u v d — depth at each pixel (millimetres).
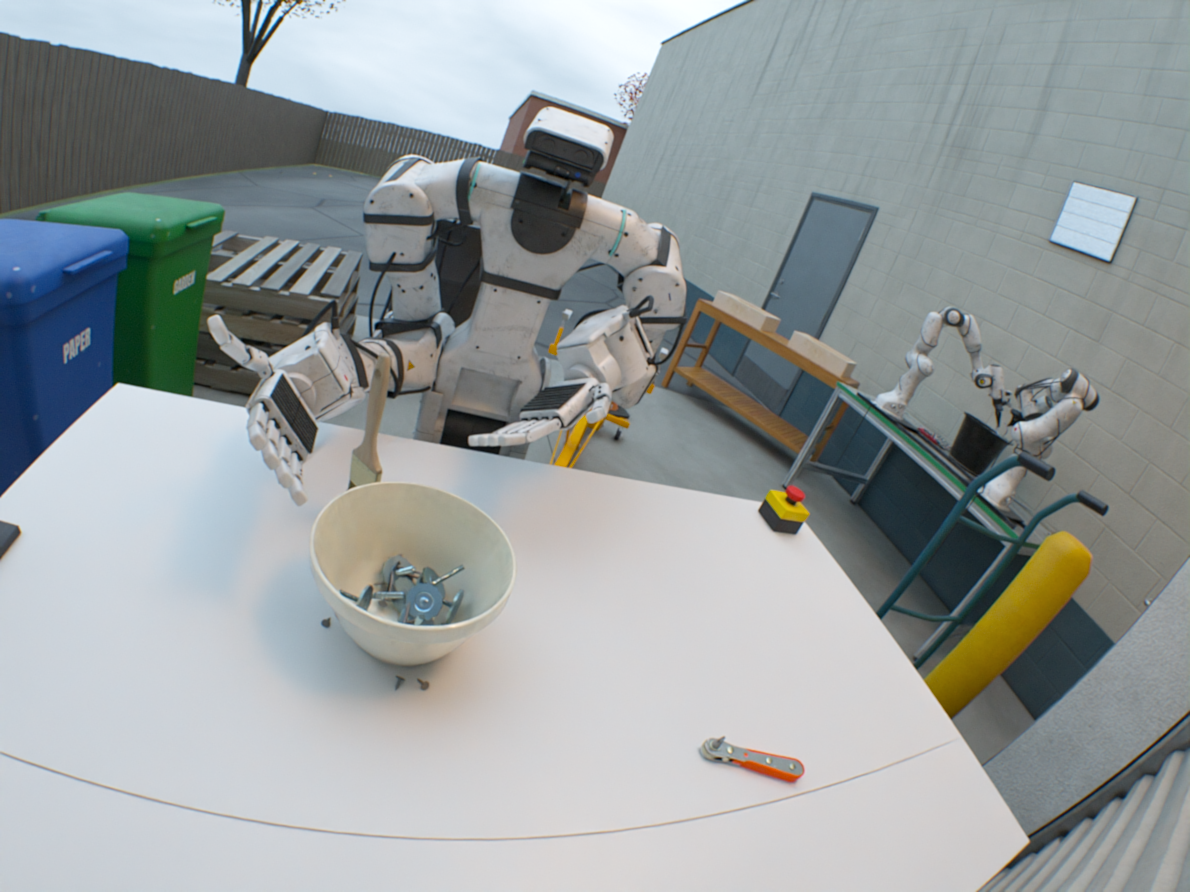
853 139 3840
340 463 672
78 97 3124
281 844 264
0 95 2112
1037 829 615
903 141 3265
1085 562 789
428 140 13527
